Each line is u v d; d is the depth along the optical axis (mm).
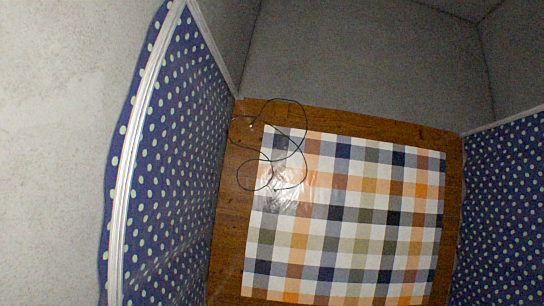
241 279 899
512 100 1549
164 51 368
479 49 1927
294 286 893
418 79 1843
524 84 1399
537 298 440
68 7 289
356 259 911
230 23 1279
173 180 572
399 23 1951
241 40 1605
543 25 1130
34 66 258
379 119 1015
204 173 820
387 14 1968
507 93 1611
